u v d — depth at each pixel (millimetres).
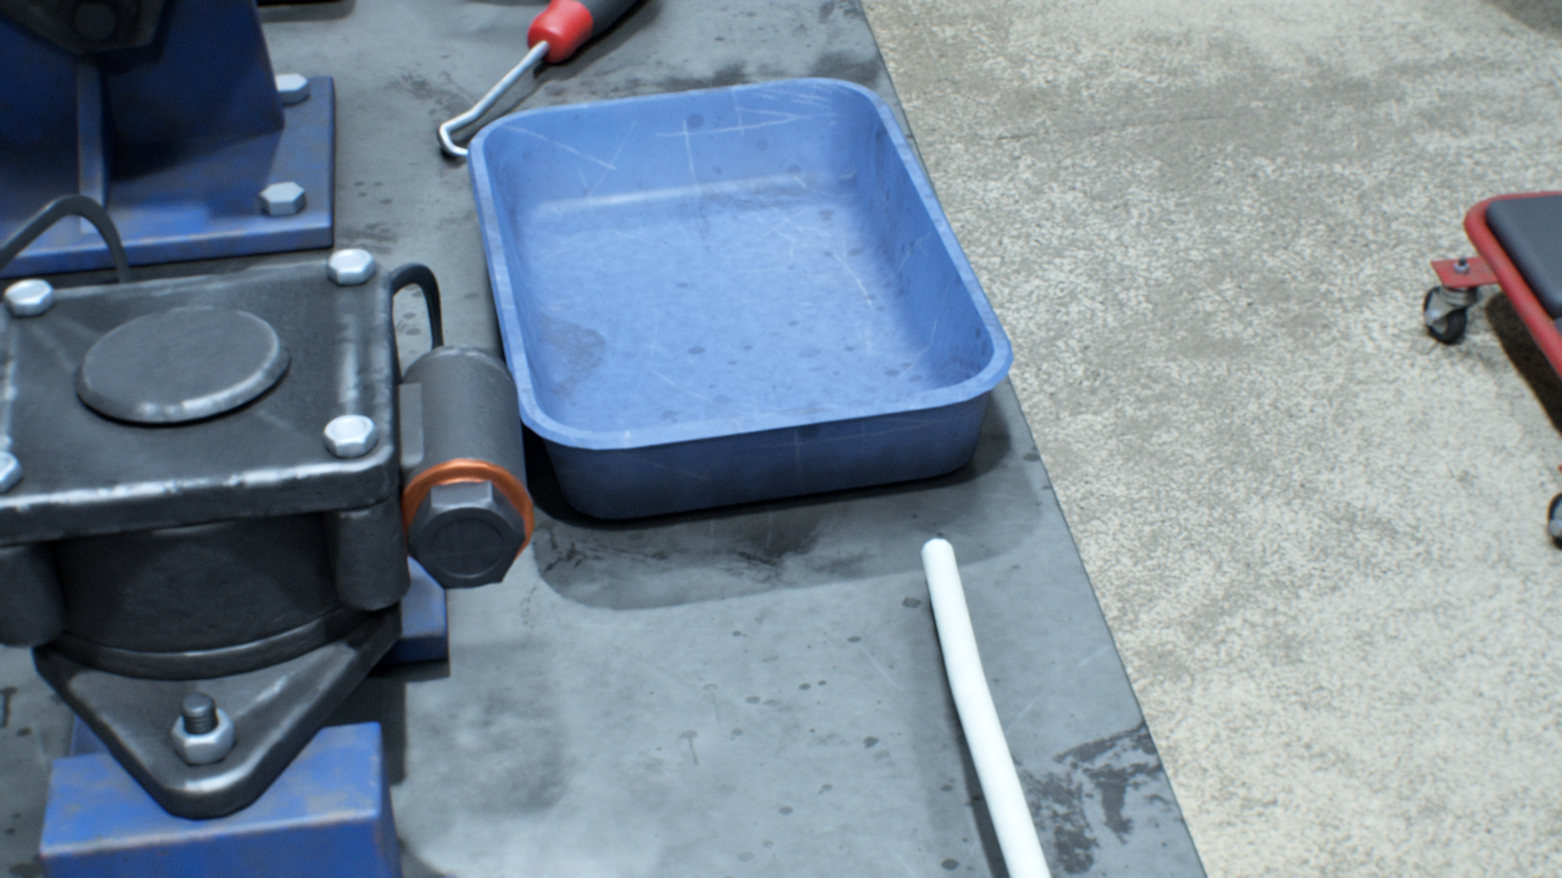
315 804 713
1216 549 2465
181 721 711
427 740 856
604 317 1072
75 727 852
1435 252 2917
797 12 1323
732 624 902
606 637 898
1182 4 3491
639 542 944
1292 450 2599
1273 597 2400
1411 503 2517
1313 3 3480
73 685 740
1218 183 3069
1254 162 3110
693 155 1153
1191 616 2381
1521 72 3287
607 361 1043
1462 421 2632
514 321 989
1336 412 2654
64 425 730
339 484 710
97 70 1166
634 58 1284
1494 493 2526
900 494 964
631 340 1056
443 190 1176
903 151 1094
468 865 805
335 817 709
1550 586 2400
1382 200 3021
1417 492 2532
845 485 960
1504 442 2599
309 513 728
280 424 726
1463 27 3402
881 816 818
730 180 1159
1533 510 2501
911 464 959
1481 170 3074
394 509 723
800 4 1331
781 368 1034
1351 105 3226
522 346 973
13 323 778
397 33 1318
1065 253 2943
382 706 871
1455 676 2297
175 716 727
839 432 941
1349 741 2229
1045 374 2732
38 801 837
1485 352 2740
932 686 870
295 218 1132
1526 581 2408
